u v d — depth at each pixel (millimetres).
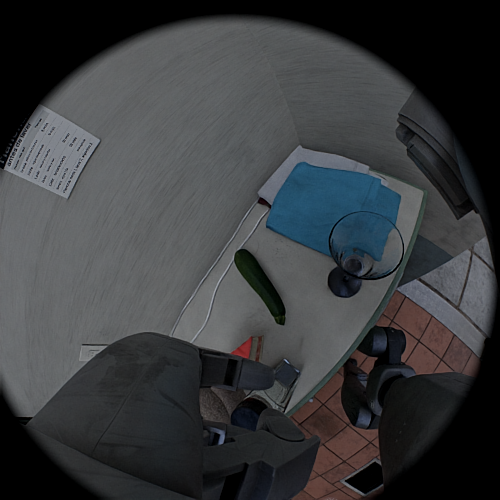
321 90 200
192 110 196
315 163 327
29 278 145
